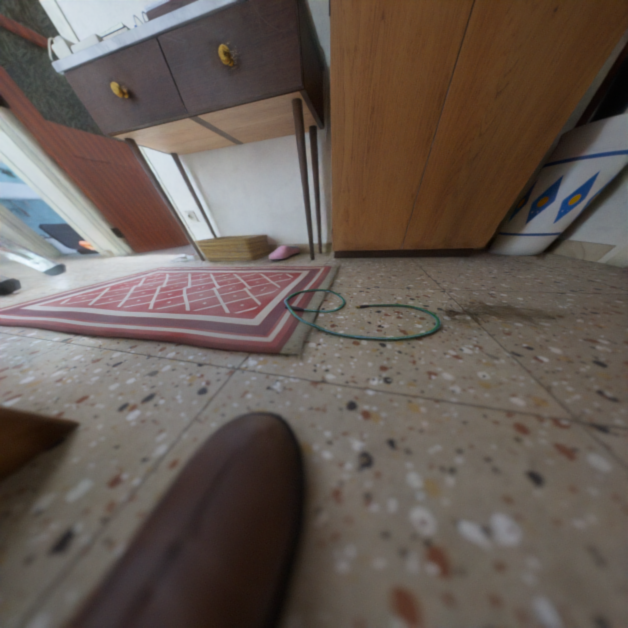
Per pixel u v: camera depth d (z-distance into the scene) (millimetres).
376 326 333
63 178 1153
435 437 164
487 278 525
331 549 112
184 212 1086
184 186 980
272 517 103
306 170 635
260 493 109
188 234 942
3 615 99
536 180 625
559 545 109
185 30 439
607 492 127
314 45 507
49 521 130
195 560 83
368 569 105
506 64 400
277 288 538
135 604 71
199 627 68
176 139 704
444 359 250
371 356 263
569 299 383
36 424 167
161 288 608
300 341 293
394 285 518
